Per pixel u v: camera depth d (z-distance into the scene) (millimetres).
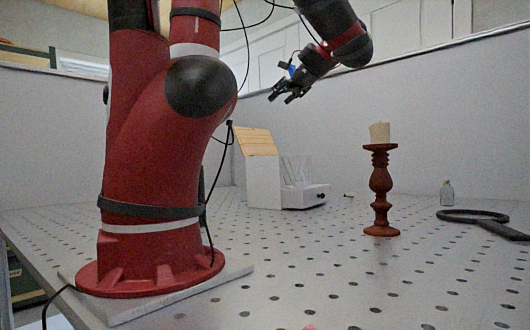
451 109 1178
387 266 462
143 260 385
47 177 1342
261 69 2204
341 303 349
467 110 1142
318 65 849
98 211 1125
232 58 2418
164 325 314
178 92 381
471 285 385
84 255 571
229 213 987
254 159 1071
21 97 1273
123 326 314
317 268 463
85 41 2433
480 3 1275
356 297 362
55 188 1365
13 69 1253
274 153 1257
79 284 380
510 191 1073
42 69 1311
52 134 1354
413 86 1266
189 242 421
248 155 1116
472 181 1148
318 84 1582
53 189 1359
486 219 714
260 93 1874
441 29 1380
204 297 376
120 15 397
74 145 1416
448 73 1175
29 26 2181
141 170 377
